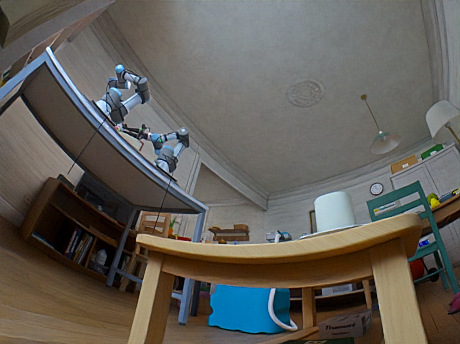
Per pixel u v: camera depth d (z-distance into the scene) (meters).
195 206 1.061
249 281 0.157
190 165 2.714
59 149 1.172
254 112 2.981
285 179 3.710
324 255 0.157
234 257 0.168
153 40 2.565
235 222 3.599
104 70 2.165
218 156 3.339
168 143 2.581
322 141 3.241
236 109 2.964
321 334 0.144
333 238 0.159
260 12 2.425
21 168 0.667
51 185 0.772
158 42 2.575
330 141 3.246
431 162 2.568
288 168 3.545
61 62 1.621
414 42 2.569
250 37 2.539
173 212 1.124
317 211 0.269
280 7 2.403
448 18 2.047
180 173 2.461
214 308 0.496
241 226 3.301
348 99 2.899
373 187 3.174
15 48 0.620
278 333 0.342
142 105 2.503
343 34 2.523
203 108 2.973
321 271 0.149
